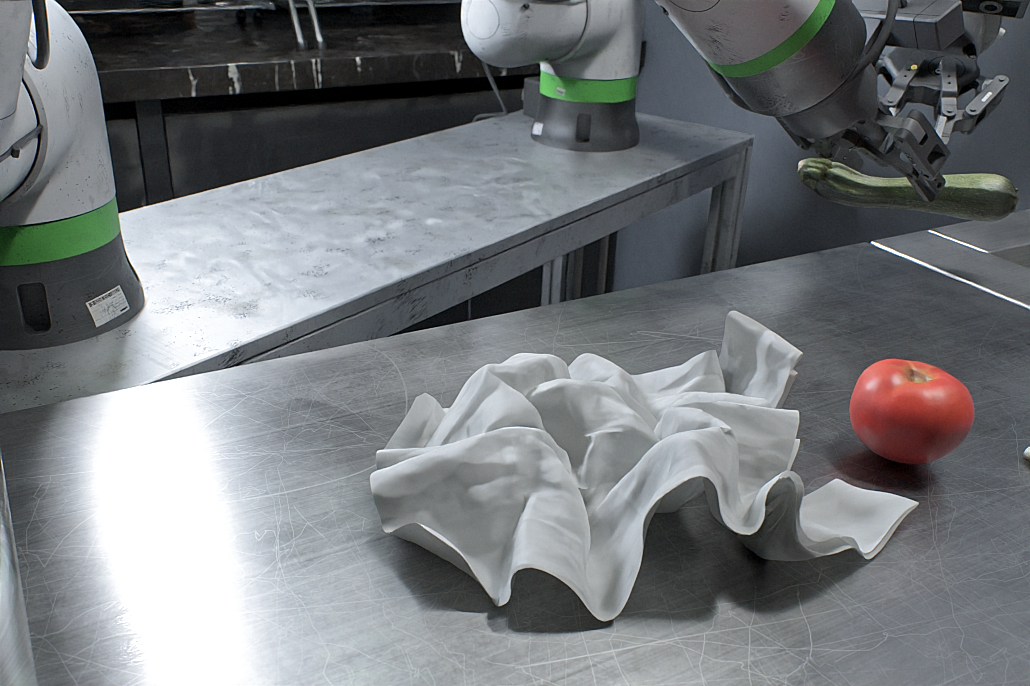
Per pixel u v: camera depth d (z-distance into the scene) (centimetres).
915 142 71.5
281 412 58.3
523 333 69.6
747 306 75.5
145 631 41.5
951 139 139.4
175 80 154.1
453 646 41.3
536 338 68.9
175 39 176.1
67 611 42.4
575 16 116.4
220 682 39.0
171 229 97.8
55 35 67.6
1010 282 82.2
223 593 43.8
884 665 41.3
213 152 164.9
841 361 67.4
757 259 179.6
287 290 85.0
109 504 49.5
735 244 149.7
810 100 68.8
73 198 71.7
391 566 45.9
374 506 50.1
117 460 53.1
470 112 186.0
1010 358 68.8
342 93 236.7
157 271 87.8
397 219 103.2
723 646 41.9
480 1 111.2
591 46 122.8
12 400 66.3
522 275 208.1
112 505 49.4
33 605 42.6
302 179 114.9
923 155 72.4
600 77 127.5
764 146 172.4
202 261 90.4
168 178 162.7
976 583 46.4
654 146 135.1
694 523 49.8
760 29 63.7
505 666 40.4
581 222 111.2
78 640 40.8
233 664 39.9
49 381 68.8
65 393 67.4
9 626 35.9
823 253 86.9
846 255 86.6
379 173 118.3
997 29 90.5
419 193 111.6
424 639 41.6
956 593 45.6
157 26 188.8
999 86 85.0
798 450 56.6
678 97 190.5
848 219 158.8
